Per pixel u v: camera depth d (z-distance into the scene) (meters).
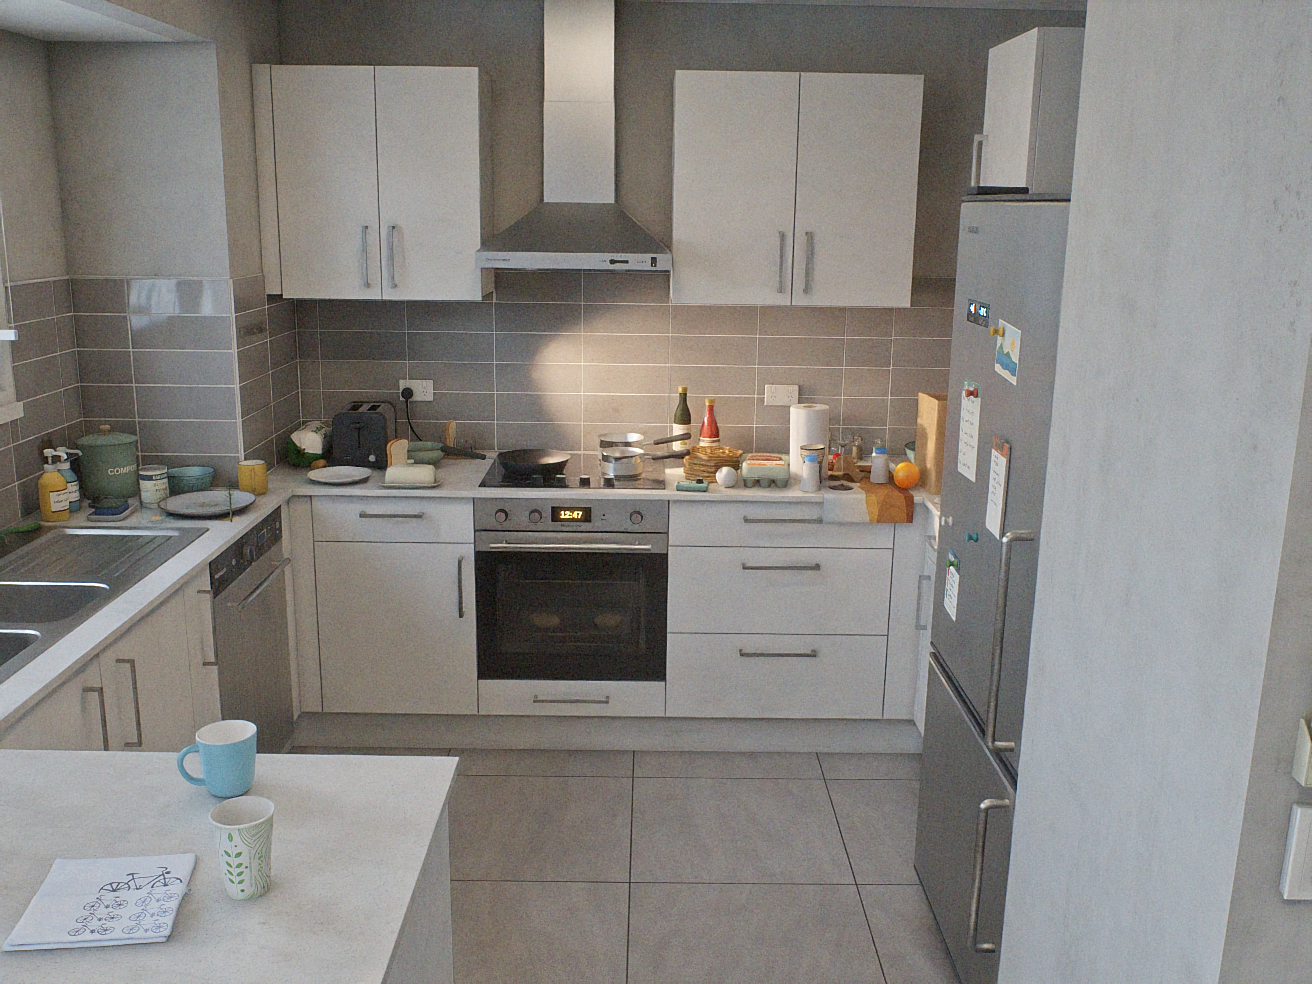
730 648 3.779
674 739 3.904
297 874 1.545
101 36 3.228
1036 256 2.181
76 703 2.298
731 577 3.725
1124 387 1.719
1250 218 1.359
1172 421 1.559
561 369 4.167
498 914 2.992
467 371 4.167
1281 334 1.289
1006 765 2.363
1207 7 1.467
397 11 3.900
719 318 4.129
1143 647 1.641
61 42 3.331
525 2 3.896
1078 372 1.905
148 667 2.634
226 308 3.497
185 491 3.484
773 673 3.799
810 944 2.888
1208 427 1.458
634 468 3.820
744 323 4.134
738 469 3.826
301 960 1.368
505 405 4.195
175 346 3.522
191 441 3.588
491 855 3.265
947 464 2.813
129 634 2.535
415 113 3.669
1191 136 1.510
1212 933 1.424
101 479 3.426
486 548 3.699
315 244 3.758
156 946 1.388
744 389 4.186
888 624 3.772
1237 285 1.388
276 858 1.582
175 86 3.361
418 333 4.135
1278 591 1.295
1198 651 1.476
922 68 3.950
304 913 1.460
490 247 3.628
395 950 1.408
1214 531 1.438
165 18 2.985
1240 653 1.370
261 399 3.767
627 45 3.929
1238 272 1.386
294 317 4.106
